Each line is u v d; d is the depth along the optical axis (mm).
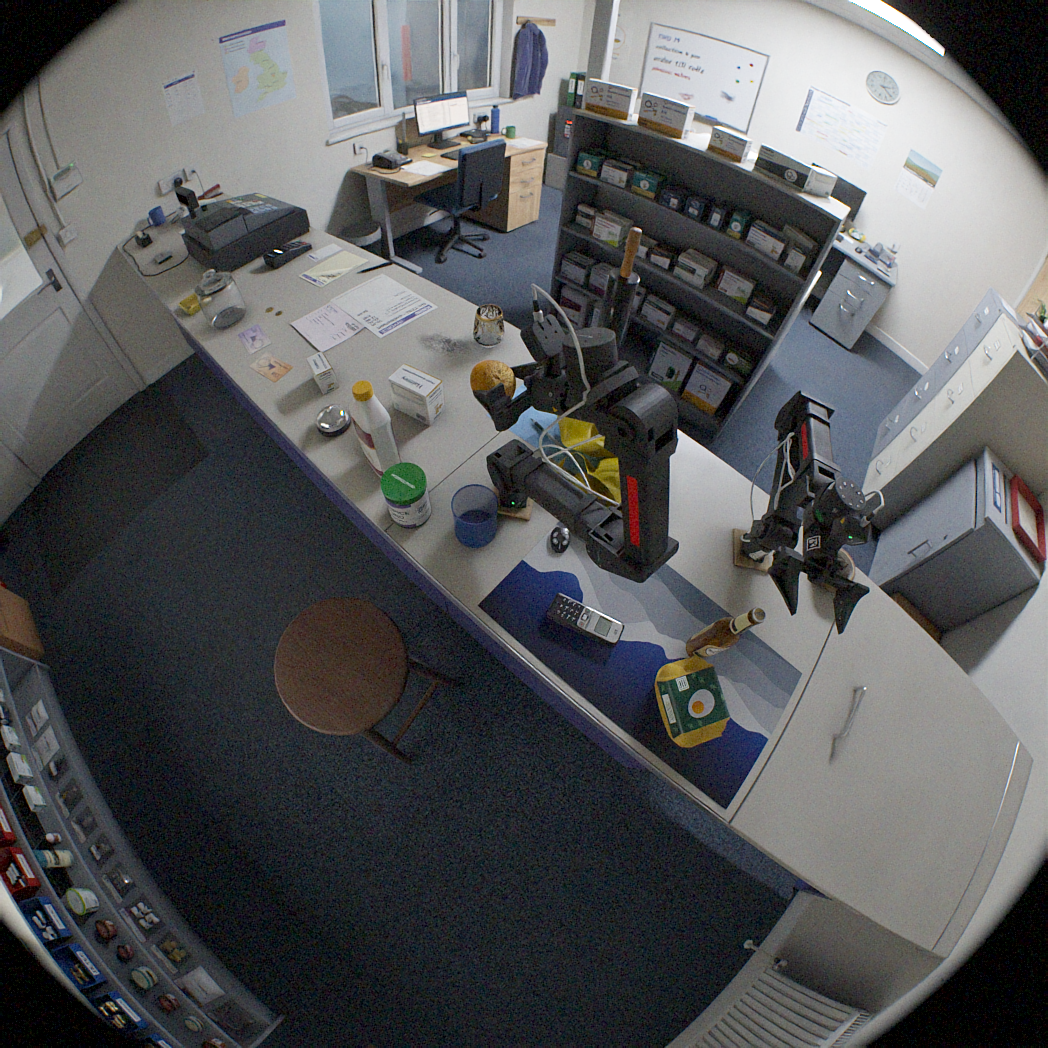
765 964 979
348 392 1062
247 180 2021
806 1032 461
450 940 1154
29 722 1220
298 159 2164
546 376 553
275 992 950
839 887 533
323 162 2307
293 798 1376
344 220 2770
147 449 2120
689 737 647
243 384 1076
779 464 817
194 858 1196
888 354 2929
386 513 900
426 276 2919
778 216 1450
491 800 1425
